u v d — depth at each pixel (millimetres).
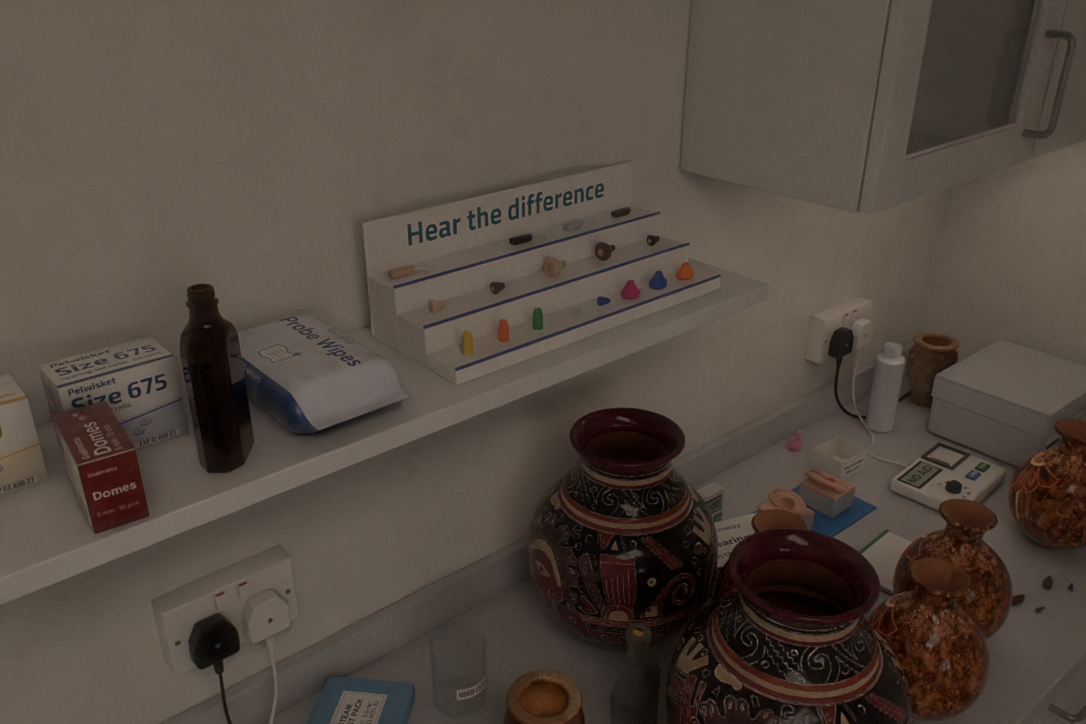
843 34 1086
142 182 863
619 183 1213
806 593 1033
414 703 1170
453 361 947
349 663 1206
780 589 1040
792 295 1634
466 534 1298
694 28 1244
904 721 933
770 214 1513
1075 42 1233
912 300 1931
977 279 1895
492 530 1330
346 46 947
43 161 805
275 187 947
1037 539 1415
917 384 1831
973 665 1066
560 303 1065
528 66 1102
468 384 936
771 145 1203
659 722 1140
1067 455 1375
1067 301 1776
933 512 1529
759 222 1501
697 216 1395
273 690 1139
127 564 980
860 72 1083
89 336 878
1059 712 1316
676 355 1475
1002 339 1841
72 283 852
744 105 1217
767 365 1657
